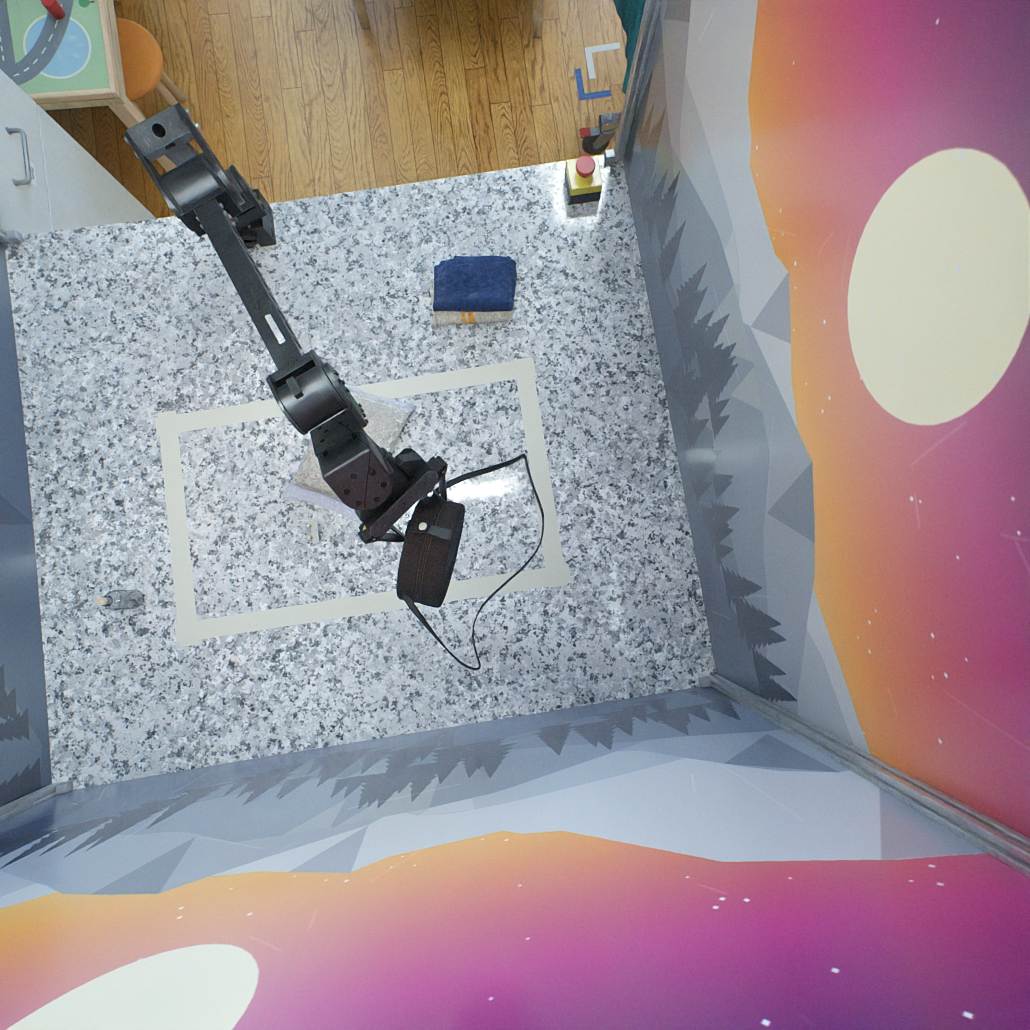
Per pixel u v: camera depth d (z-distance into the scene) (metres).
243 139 2.220
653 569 1.242
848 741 0.727
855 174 0.553
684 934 0.446
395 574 1.239
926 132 0.466
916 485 0.534
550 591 1.237
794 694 0.860
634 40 1.508
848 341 0.600
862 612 0.652
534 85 2.245
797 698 0.852
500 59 2.253
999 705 0.481
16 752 1.132
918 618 0.560
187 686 1.216
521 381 1.276
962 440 0.473
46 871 0.790
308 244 1.302
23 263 1.295
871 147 0.527
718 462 1.023
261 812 0.869
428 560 0.778
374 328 1.286
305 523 1.247
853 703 0.701
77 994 0.507
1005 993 0.360
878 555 0.606
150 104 2.229
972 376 0.454
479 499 1.254
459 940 0.482
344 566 1.240
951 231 0.454
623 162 1.320
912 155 0.482
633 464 1.262
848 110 0.551
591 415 1.271
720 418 0.982
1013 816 0.488
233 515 1.248
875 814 0.583
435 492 0.799
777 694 0.923
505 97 2.240
